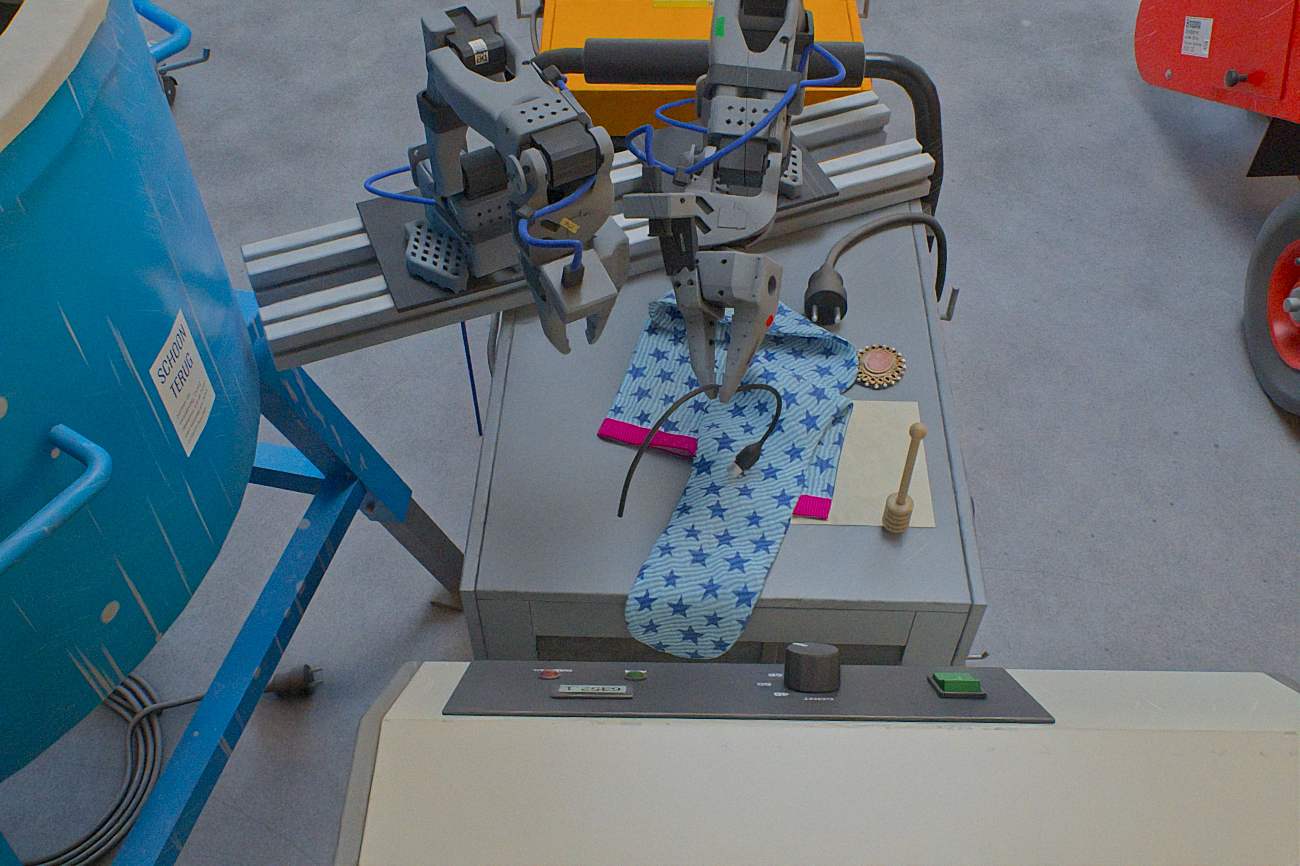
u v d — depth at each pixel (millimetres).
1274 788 580
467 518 1765
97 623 838
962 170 2264
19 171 651
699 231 847
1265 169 2178
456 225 958
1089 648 1623
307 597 1263
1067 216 2180
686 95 1332
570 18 1418
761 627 920
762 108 854
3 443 706
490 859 560
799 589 895
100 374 767
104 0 710
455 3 2639
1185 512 1764
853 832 567
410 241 1047
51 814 1486
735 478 948
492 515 940
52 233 697
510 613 918
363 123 2368
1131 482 1799
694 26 1405
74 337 735
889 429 991
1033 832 567
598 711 610
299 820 1479
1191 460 1824
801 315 1076
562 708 614
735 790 581
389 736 599
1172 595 1674
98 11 701
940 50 2514
